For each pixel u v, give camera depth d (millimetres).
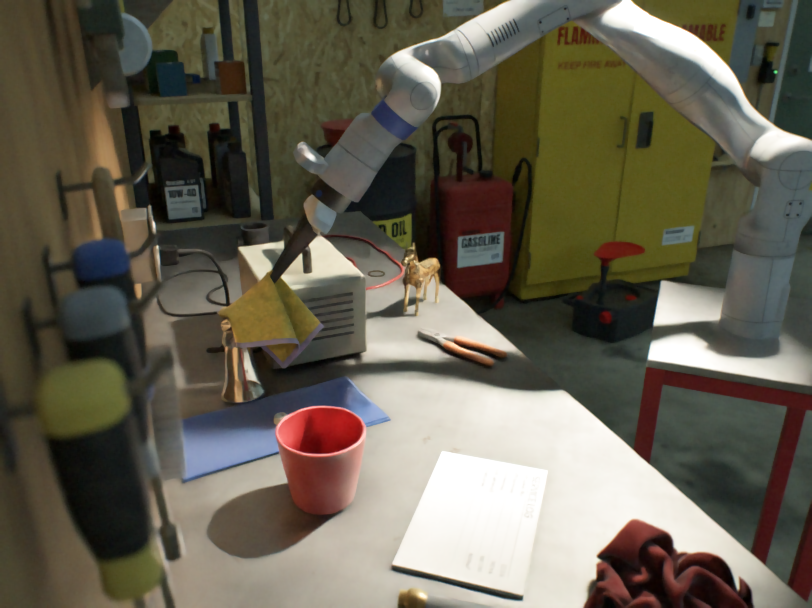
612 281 3513
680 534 783
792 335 1168
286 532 791
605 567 701
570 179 3440
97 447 243
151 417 547
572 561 746
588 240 3614
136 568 271
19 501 256
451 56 925
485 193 3336
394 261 1634
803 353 1107
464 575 720
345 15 3243
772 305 1133
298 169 3440
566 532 787
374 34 3319
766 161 1054
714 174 4310
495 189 3349
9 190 314
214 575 731
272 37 3174
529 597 700
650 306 3309
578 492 852
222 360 1184
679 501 835
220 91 1929
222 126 3246
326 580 723
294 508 829
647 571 702
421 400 1057
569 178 3436
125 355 319
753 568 734
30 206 359
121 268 383
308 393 1074
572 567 738
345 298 1134
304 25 3200
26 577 251
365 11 3266
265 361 1179
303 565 743
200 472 890
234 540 779
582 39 3182
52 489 316
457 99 3577
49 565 289
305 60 3259
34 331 315
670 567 687
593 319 3262
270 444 946
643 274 3873
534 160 3348
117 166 1222
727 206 4441
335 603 695
